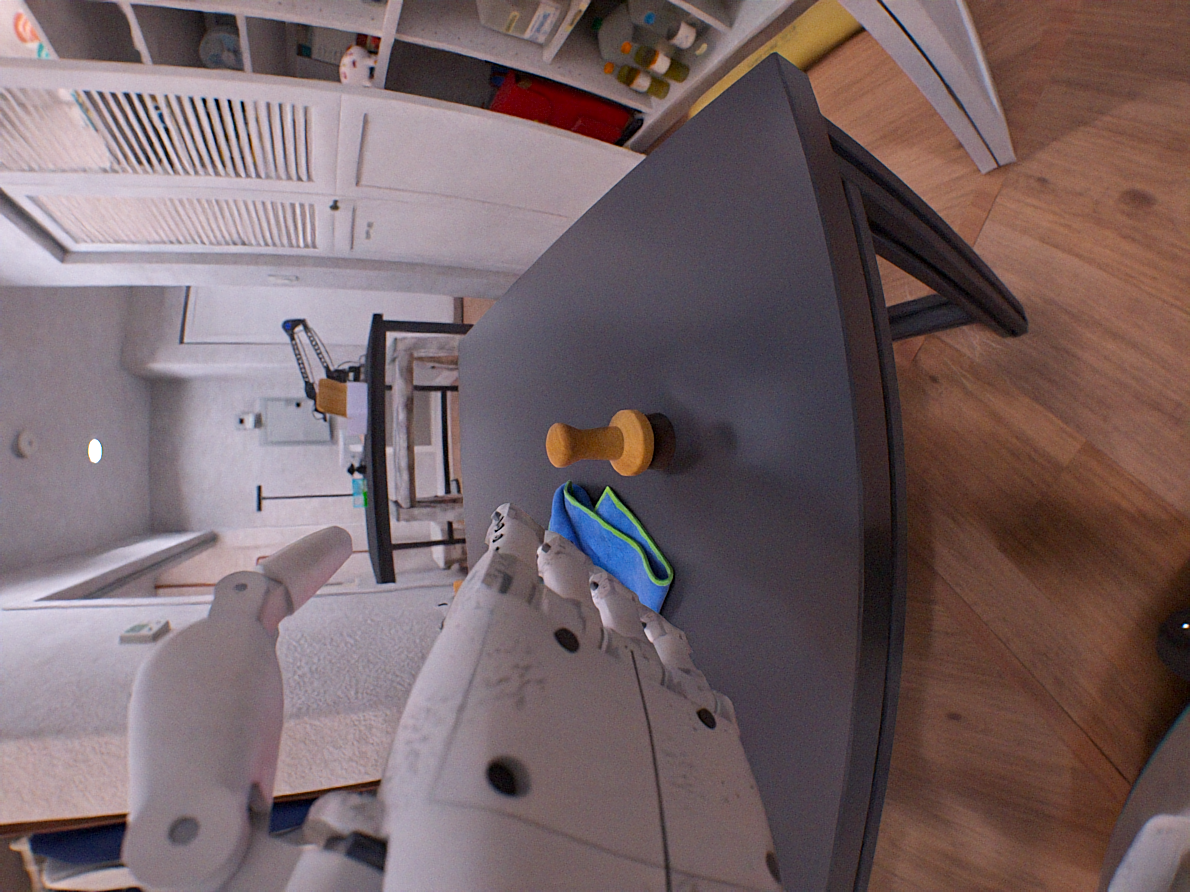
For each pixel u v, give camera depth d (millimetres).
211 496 2802
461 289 1893
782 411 195
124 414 2204
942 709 625
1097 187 414
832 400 172
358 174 1072
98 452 1870
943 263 313
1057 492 501
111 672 571
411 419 1025
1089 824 370
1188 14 256
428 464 3742
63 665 547
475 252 1668
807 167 173
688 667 119
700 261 238
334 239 1385
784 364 194
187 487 2708
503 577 97
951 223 630
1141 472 396
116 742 413
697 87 1108
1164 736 241
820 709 168
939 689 637
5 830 311
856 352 169
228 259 1306
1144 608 376
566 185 1274
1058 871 384
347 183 1092
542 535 139
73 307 1571
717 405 231
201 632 60
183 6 572
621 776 58
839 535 169
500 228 1504
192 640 57
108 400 1994
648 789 59
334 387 1819
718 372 230
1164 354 367
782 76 177
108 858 396
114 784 396
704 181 231
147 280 1250
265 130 812
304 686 672
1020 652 524
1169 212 338
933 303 506
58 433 1493
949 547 657
